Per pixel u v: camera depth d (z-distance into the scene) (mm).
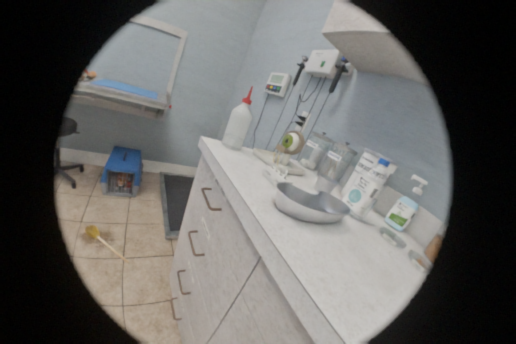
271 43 1377
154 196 1599
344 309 181
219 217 450
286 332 227
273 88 1195
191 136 1955
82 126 1397
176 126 1827
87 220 1061
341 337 147
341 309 180
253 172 479
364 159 564
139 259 1011
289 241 264
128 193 1427
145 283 901
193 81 1680
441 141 473
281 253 233
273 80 1212
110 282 809
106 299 718
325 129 880
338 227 373
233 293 354
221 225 435
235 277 355
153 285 911
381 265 294
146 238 1169
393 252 361
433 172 494
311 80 987
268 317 261
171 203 1537
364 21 437
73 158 1463
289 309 231
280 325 239
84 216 1074
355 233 378
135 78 1436
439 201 468
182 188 1814
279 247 243
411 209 479
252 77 1569
